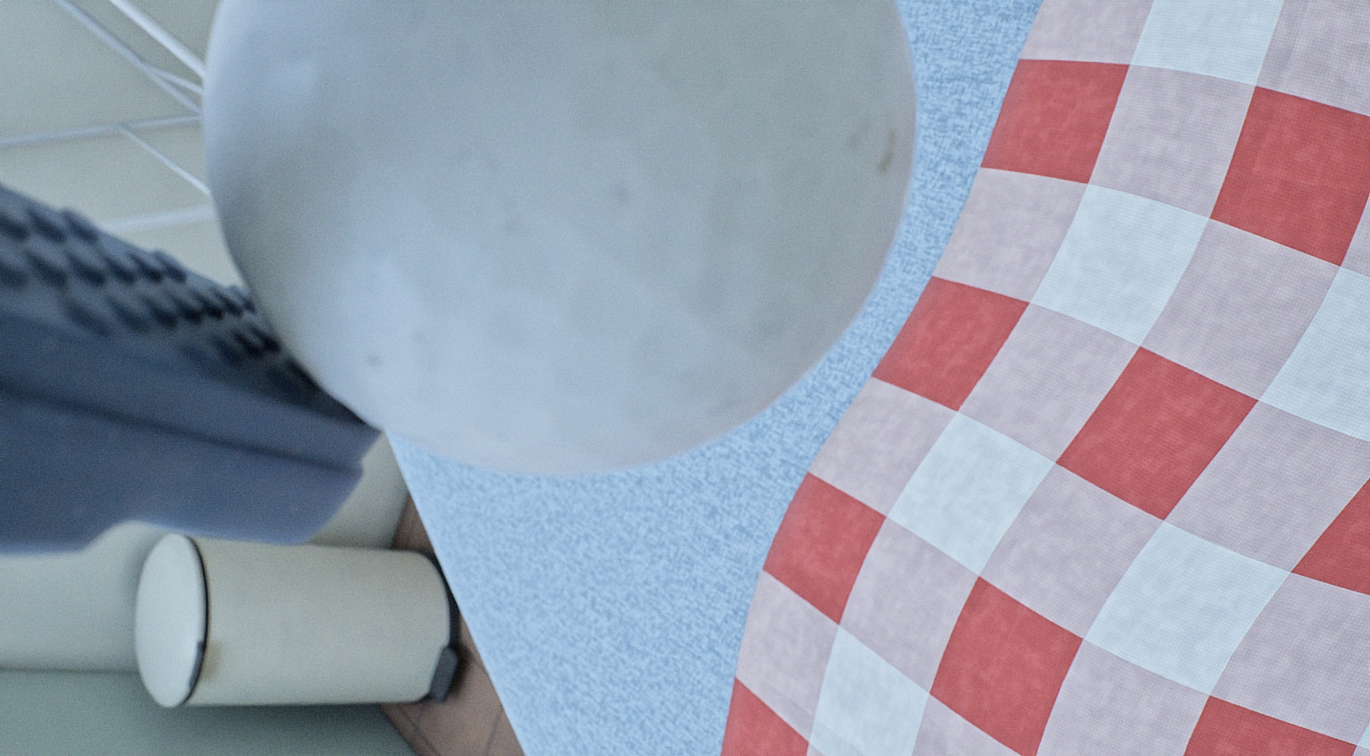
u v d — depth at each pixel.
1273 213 0.195
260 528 0.065
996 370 0.234
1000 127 0.241
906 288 0.255
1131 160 0.217
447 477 0.380
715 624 0.282
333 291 0.051
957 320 0.243
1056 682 0.214
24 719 1.519
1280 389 0.190
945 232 0.250
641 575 0.304
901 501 0.246
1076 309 0.222
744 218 0.050
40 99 1.389
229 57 0.052
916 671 0.237
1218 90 0.205
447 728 1.831
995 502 0.230
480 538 0.361
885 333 0.258
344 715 1.917
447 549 0.374
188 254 1.608
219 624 1.543
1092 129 0.225
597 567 0.318
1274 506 0.188
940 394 0.243
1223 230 0.202
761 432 0.281
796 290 0.054
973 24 0.252
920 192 0.256
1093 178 0.223
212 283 0.073
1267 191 0.196
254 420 0.058
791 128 0.050
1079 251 0.223
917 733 0.234
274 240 0.052
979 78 0.249
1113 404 0.214
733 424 0.063
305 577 1.678
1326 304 0.186
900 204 0.060
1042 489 0.222
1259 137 0.198
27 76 1.366
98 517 0.051
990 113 0.245
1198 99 0.208
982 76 0.248
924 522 0.241
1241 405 0.195
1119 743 0.202
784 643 0.264
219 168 0.054
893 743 0.238
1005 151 0.239
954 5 0.256
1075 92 0.229
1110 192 0.220
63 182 1.449
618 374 0.053
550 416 0.055
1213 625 0.193
